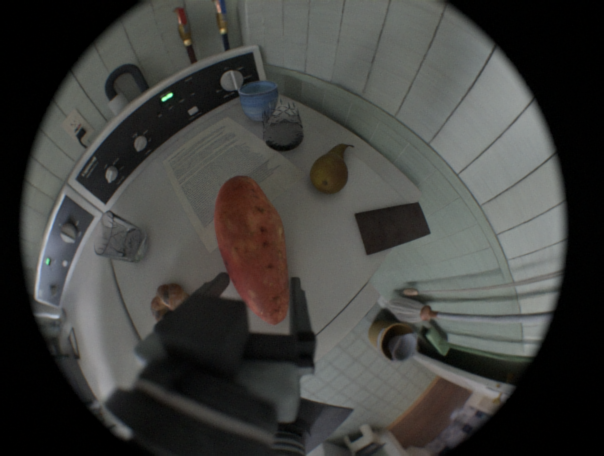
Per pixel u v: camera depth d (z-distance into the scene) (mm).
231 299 68
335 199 260
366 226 238
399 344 802
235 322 53
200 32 175
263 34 232
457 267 305
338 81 262
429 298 501
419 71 125
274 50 274
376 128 295
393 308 644
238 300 68
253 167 279
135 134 230
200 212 249
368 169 284
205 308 57
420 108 180
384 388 766
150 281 206
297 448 128
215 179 271
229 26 205
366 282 218
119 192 276
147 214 247
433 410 511
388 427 542
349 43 162
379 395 742
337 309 205
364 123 308
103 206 246
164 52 163
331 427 220
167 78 202
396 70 155
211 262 223
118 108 170
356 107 289
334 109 339
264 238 159
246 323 65
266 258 158
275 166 280
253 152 292
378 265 226
